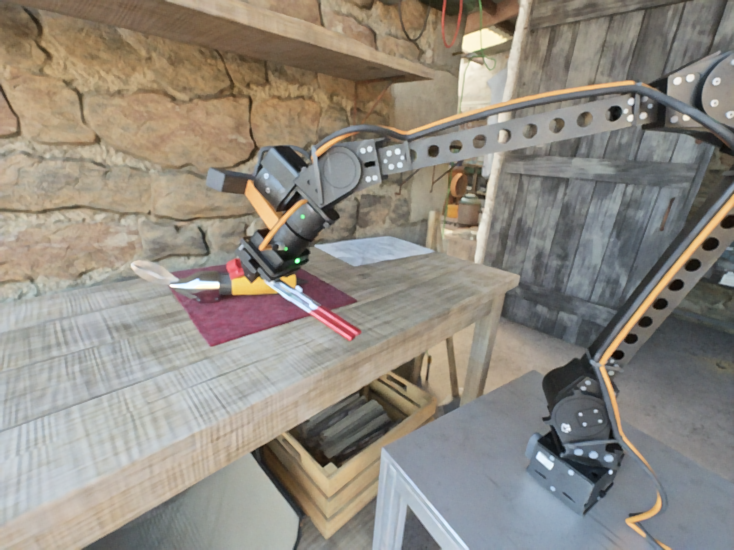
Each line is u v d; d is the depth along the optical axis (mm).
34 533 275
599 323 1987
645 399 1692
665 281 386
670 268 401
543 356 2008
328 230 1065
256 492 781
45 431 340
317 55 702
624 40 1659
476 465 561
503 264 2349
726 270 1933
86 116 609
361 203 1140
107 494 307
